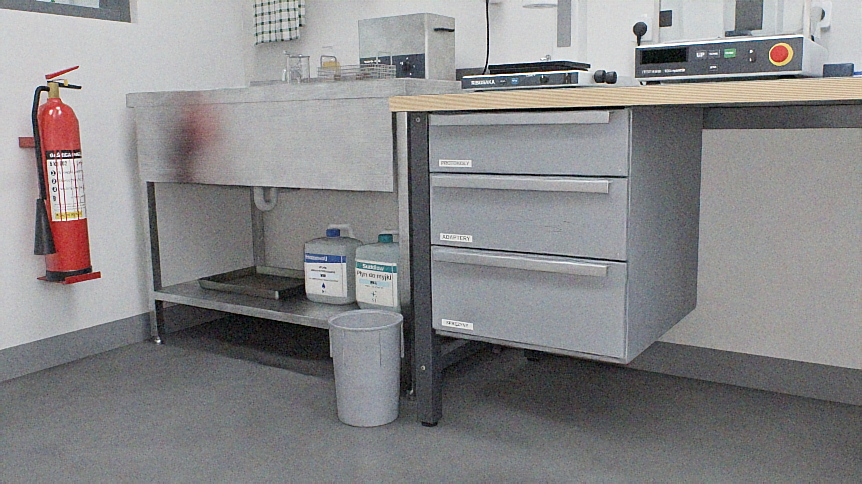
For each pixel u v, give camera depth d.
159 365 2.542
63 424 2.052
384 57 2.405
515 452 1.829
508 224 1.772
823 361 2.123
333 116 2.167
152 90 2.811
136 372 2.474
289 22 2.911
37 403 2.212
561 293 1.722
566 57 1.981
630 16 2.284
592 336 1.695
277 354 2.640
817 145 2.059
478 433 1.944
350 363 1.970
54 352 2.552
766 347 2.200
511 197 1.758
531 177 1.724
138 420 2.070
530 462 1.774
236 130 2.386
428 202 1.893
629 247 1.642
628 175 1.612
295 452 1.851
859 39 1.973
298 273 2.901
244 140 2.373
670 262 1.915
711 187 2.224
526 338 1.787
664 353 2.361
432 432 1.955
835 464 1.736
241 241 3.226
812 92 1.362
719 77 1.527
